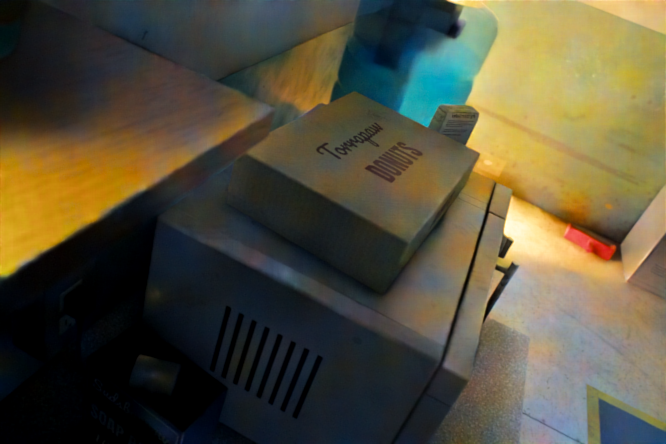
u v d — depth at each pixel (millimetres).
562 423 2155
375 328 541
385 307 569
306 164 607
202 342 642
